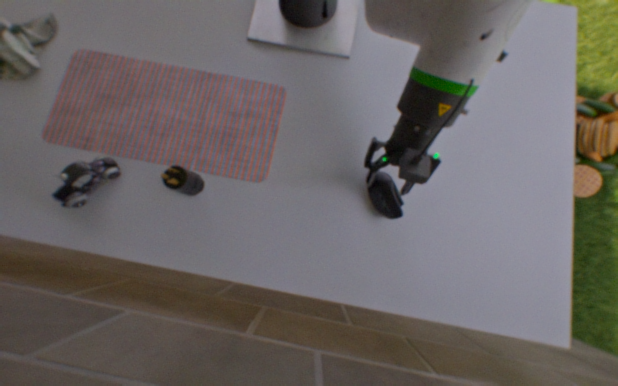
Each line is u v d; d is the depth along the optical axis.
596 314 1.198
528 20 0.597
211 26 0.584
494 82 0.569
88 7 0.588
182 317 0.511
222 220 0.512
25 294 0.470
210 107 0.549
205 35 0.580
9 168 0.524
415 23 0.318
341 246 0.506
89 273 0.654
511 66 0.577
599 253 1.297
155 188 0.521
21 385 0.267
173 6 0.591
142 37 0.577
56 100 0.548
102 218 0.510
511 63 0.578
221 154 0.533
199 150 0.533
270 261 0.500
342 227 0.512
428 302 0.491
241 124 0.544
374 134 0.546
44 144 0.533
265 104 0.552
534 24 0.595
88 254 0.838
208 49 0.574
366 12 0.371
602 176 1.358
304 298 0.839
